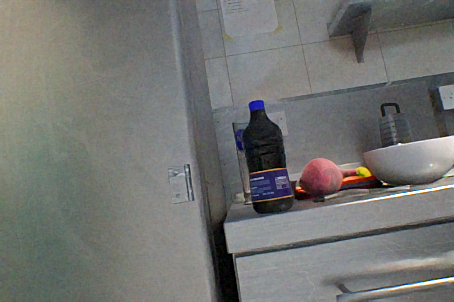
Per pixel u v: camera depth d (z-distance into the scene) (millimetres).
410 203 392
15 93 422
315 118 1138
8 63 428
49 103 419
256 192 432
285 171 438
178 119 411
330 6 1199
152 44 427
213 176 644
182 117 412
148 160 405
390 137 963
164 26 431
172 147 406
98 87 420
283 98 1150
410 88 1146
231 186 1094
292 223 391
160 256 387
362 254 412
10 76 425
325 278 409
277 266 412
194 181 401
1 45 432
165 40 428
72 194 401
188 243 389
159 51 425
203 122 598
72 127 413
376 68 1160
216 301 383
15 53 430
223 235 669
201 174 416
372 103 1141
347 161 1113
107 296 382
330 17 1193
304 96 1149
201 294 380
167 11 434
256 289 409
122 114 414
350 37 1180
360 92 1148
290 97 1150
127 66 423
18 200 401
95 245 391
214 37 1191
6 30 435
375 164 516
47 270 388
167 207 396
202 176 425
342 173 536
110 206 397
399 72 1156
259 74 1167
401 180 497
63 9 438
